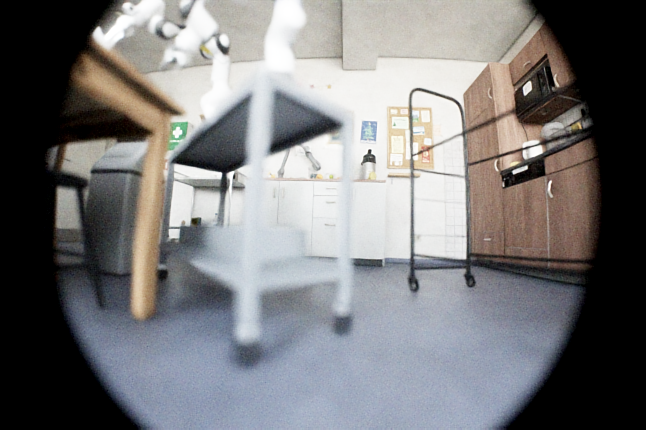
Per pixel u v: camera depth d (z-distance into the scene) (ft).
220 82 4.742
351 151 2.842
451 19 8.429
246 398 1.445
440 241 9.777
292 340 2.392
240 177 10.869
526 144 7.003
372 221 8.625
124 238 4.554
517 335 2.415
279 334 2.521
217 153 4.529
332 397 1.514
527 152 7.027
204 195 10.927
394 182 10.227
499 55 9.886
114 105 2.098
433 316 3.229
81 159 10.182
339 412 1.366
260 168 2.004
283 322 2.880
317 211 8.844
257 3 8.269
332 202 8.742
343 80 10.976
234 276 2.031
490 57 10.113
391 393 1.558
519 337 2.355
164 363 1.723
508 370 1.726
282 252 2.725
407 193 10.125
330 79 11.038
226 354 2.002
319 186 8.946
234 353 1.788
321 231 8.745
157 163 2.723
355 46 9.470
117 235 4.509
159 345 2.000
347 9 7.739
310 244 8.726
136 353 1.789
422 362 1.983
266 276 1.989
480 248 8.857
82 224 2.541
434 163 10.168
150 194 2.660
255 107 2.062
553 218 5.338
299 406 1.409
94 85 1.832
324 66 11.145
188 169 11.156
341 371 1.847
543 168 5.711
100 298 2.626
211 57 4.905
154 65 11.547
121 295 3.281
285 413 1.336
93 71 1.794
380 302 3.931
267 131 2.071
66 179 2.181
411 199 4.981
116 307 2.761
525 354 1.950
